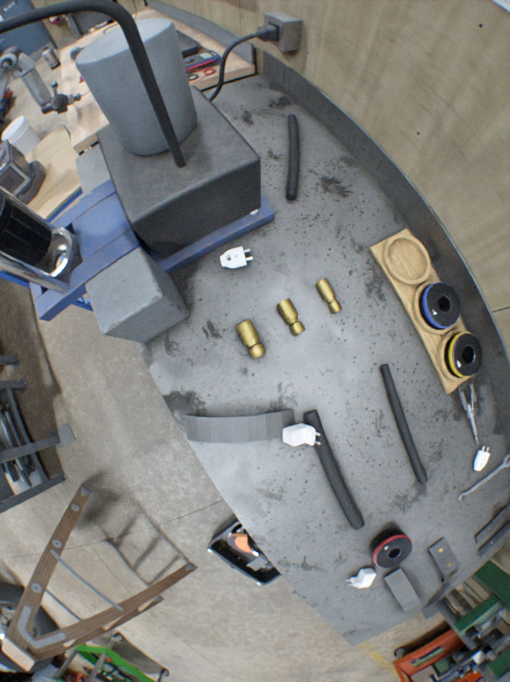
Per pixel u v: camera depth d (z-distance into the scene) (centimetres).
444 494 50.7
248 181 43.9
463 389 53.9
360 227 58.6
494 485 50.2
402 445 52.6
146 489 135.7
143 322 44.6
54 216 75.0
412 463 51.3
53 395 142.2
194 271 57.4
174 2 66.8
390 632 115.1
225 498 51.6
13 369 144.1
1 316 149.0
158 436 139.8
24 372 143.9
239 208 51.1
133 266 40.0
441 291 50.6
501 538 47.3
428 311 50.4
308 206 59.3
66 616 114.1
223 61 49.1
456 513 49.7
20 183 63.6
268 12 39.0
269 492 51.7
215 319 56.2
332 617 46.1
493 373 51.4
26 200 70.9
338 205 59.3
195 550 130.5
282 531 50.5
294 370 54.9
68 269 49.6
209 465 52.5
